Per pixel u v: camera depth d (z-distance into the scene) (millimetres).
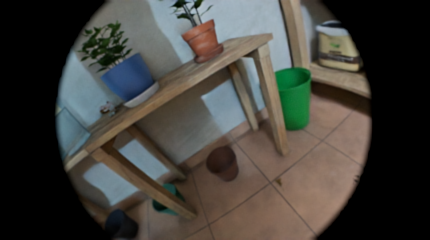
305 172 506
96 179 608
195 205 600
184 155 739
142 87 339
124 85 311
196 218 551
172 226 560
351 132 523
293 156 579
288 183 506
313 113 699
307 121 648
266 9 572
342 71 580
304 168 519
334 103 679
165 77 480
